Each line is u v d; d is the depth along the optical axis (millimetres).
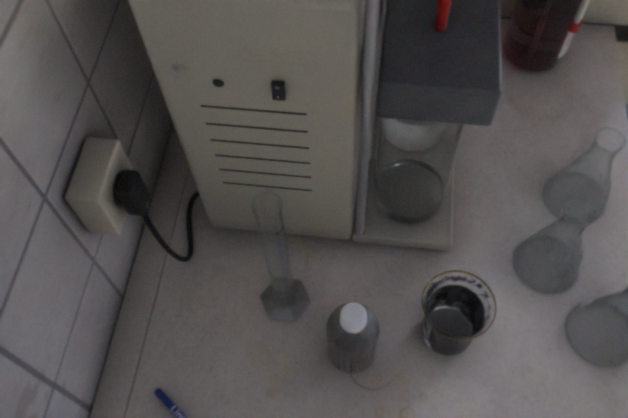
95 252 784
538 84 1043
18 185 602
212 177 796
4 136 573
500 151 982
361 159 728
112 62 784
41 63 623
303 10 541
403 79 615
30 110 611
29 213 626
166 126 1001
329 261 901
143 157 915
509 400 801
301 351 840
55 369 709
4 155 575
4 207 583
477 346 836
